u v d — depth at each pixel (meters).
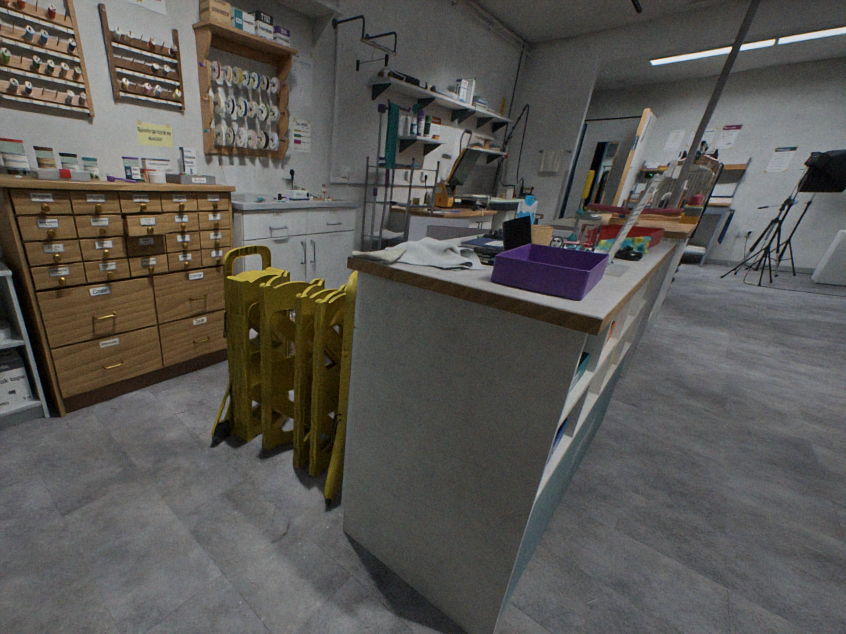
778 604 1.320
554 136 5.372
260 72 2.641
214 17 2.198
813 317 4.322
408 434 1.123
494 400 0.914
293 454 1.728
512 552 0.979
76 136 2.021
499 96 5.161
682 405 2.456
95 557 1.304
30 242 1.684
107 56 2.016
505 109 5.392
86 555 1.309
